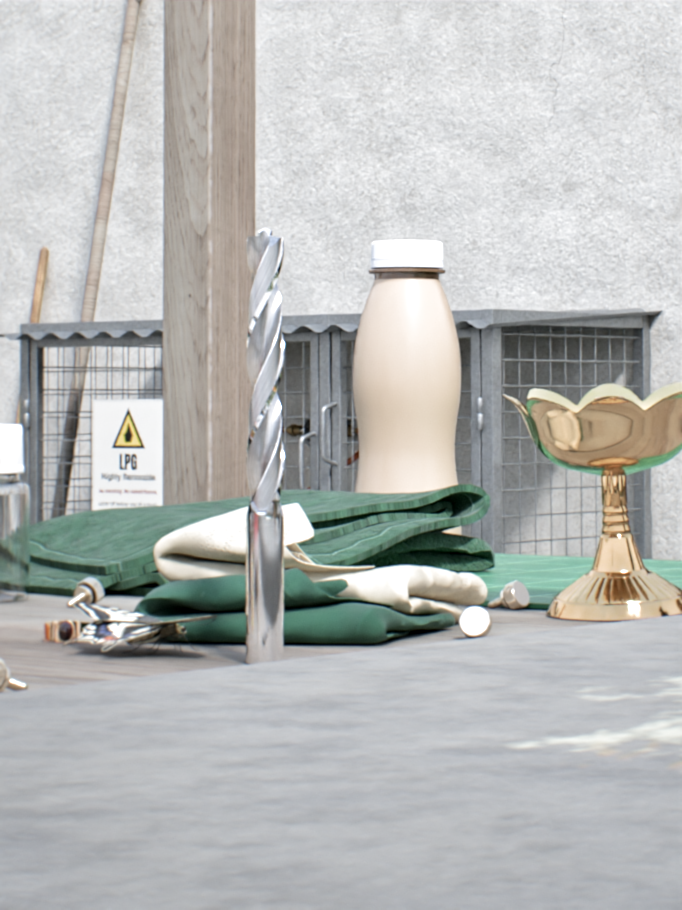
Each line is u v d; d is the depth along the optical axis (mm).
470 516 1335
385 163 5893
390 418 1449
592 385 5510
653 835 371
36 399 5805
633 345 5420
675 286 5390
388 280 1463
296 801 404
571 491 5537
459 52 5772
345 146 5967
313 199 6019
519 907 319
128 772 437
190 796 410
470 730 491
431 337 1453
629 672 596
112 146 6290
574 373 5545
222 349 2921
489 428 5012
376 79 5916
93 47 6494
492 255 5688
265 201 6111
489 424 5012
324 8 6024
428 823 383
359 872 343
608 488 1107
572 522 5530
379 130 5903
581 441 1081
